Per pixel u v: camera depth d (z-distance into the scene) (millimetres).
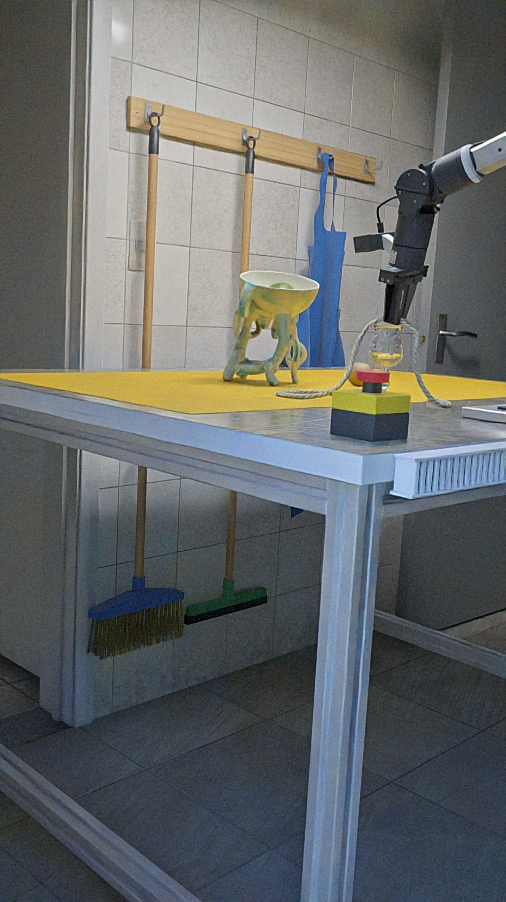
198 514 2445
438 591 3029
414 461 949
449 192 1391
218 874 1693
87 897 1608
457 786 2059
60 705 2267
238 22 2292
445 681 2654
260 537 2637
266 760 2131
